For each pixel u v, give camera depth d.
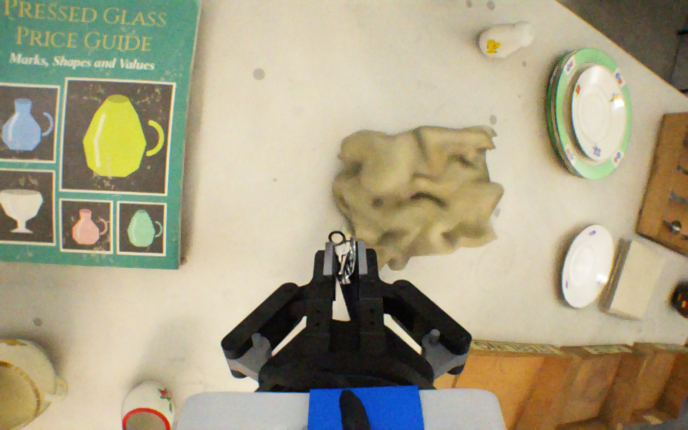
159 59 0.335
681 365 0.774
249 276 0.428
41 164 0.318
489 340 0.555
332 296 0.239
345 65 0.417
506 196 0.515
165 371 0.417
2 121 0.299
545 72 0.503
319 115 0.419
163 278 0.400
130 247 0.359
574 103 0.479
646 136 0.604
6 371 0.352
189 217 0.398
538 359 0.598
